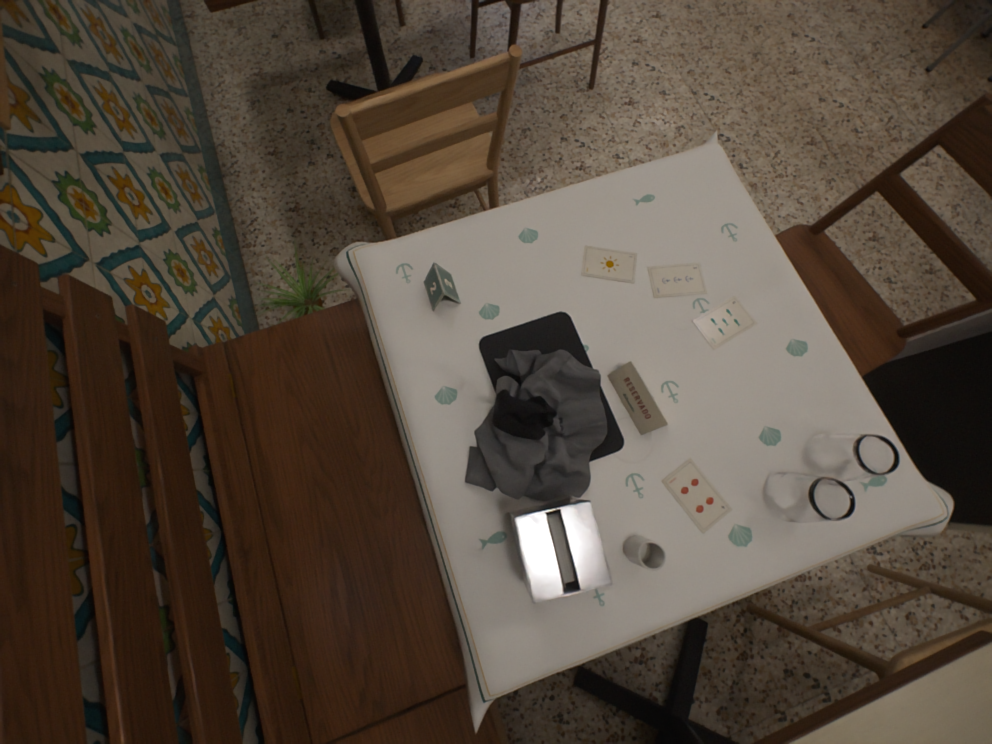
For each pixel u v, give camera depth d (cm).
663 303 71.1
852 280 104.1
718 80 178.0
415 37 184.5
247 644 81.8
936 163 166.9
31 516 48.9
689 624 122.4
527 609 59.0
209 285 123.5
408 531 89.0
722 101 175.1
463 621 59.2
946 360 112.8
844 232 158.9
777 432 65.4
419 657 82.9
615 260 73.0
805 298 70.9
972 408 110.9
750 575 59.7
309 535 88.8
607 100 175.3
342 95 174.1
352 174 112.5
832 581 127.5
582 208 75.8
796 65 180.1
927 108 174.0
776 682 120.6
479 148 114.6
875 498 62.6
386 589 86.1
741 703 119.3
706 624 122.1
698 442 65.0
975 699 56.1
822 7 188.9
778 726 117.8
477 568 60.0
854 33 184.8
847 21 186.6
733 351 68.8
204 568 71.5
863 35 184.5
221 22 187.0
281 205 162.3
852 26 185.9
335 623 84.5
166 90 141.8
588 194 76.3
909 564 128.7
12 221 66.0
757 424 65.7
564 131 171.2
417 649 83.3
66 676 46.7
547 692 120.0
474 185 117.1
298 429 94.7
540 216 75.2
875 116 173.0
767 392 67.0
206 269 125.1
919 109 173.9
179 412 79.4
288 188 164.3
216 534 87.7
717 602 59.1
